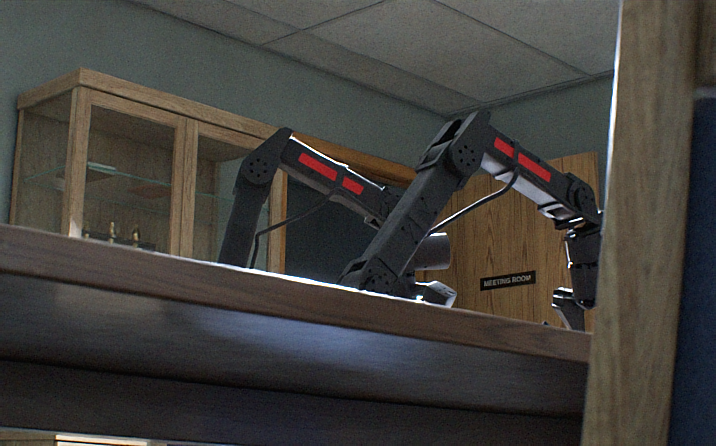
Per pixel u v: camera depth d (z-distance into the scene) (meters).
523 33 4.875
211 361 1.242
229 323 0.963
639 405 0.599
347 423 1.652
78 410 1.337
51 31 4.307
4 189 4.070
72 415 1.330
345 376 1.366
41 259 0.786
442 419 1.802
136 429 1.392
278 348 1.119
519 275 5.280
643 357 0.602
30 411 1.290
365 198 2.066
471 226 5.526
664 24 0.621
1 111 4.104
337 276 7.422
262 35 4.951
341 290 0.979
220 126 4.298
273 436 1.549
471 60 5.196
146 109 4.056
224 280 0.894
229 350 1.143
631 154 0.625
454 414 1.825
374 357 1.176
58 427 1.314
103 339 1.086
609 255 0.627
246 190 2.032
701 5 0.639
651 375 0.605
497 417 1.902
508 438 1.916
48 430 1.305
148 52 4.634
